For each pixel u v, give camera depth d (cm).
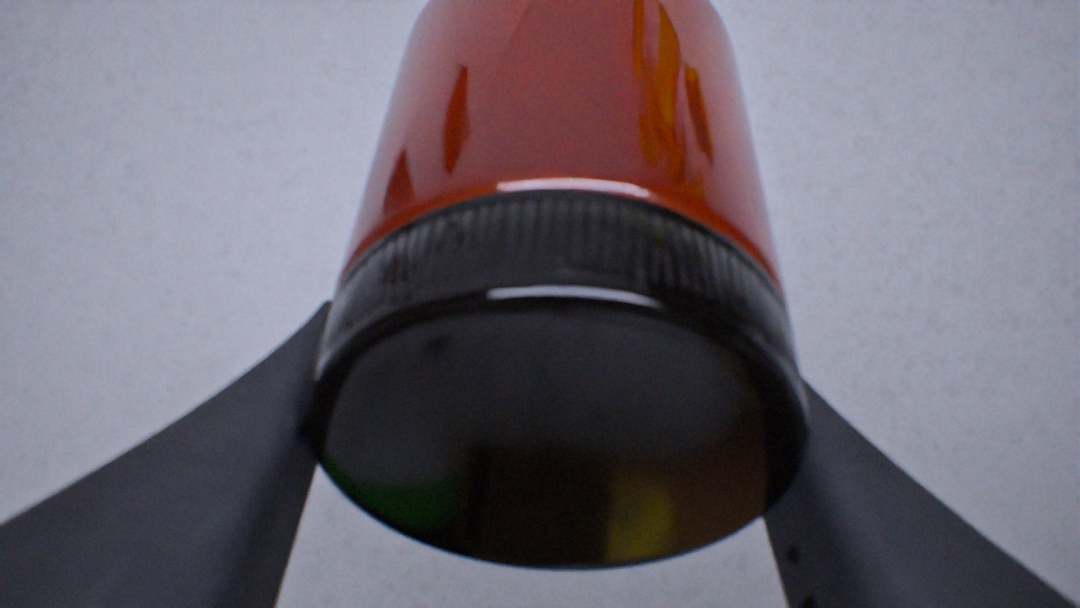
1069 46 36.8
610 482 11.4
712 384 9.7
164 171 34.7
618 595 36.0
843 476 11.0
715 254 9.8
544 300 8.8
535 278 8.9
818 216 36.3
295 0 34.9
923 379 36.6
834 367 36.4
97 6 34.5
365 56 35.1
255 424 10.5
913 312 36.5
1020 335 36.8
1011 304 36.8
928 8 36.4
